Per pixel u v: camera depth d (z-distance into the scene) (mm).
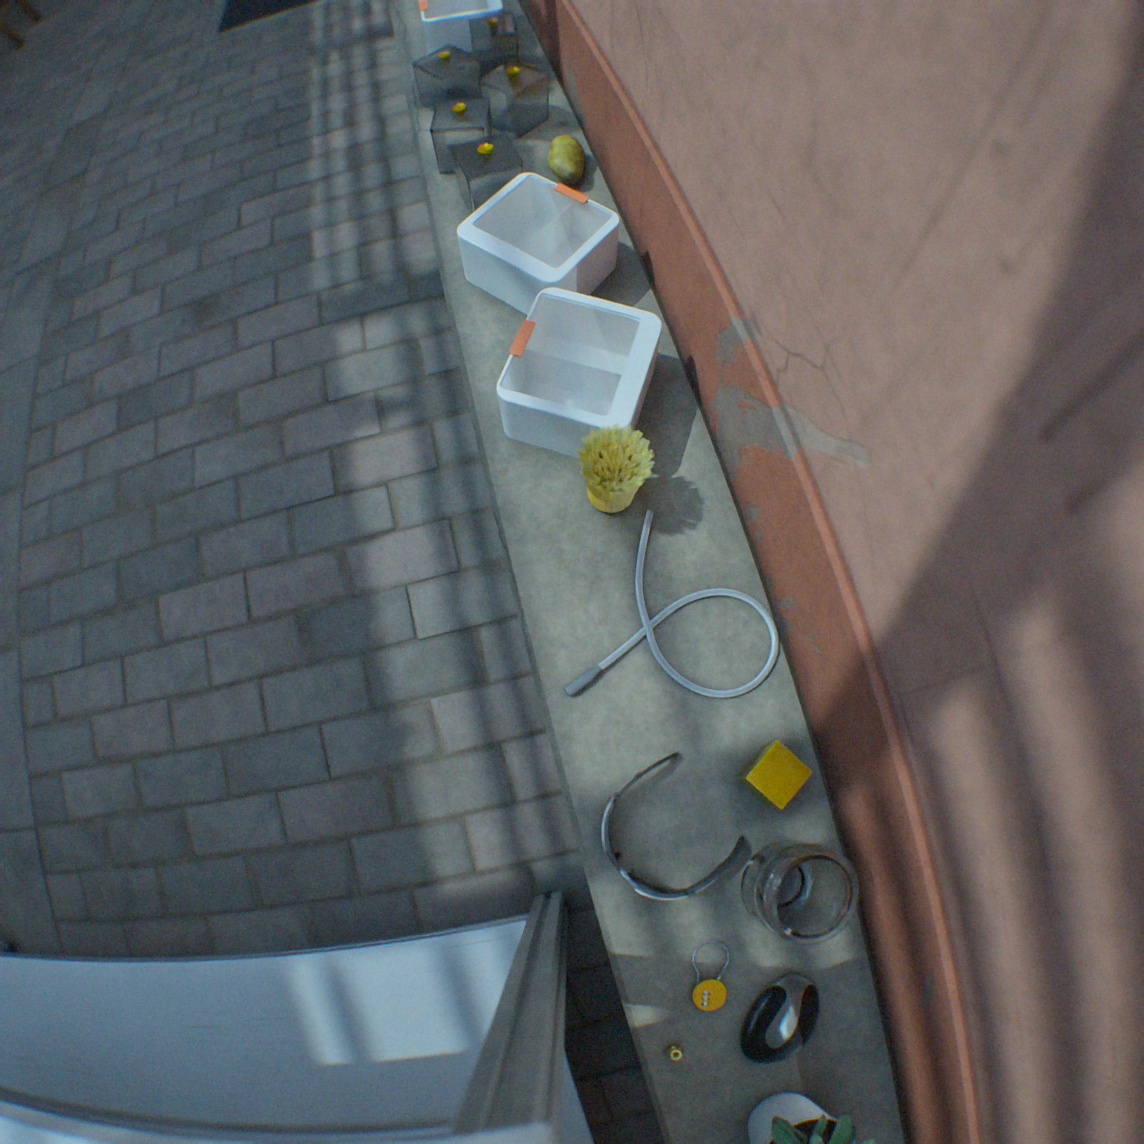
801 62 424
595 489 765
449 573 1262
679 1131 600
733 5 477
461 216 986
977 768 450
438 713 1179
